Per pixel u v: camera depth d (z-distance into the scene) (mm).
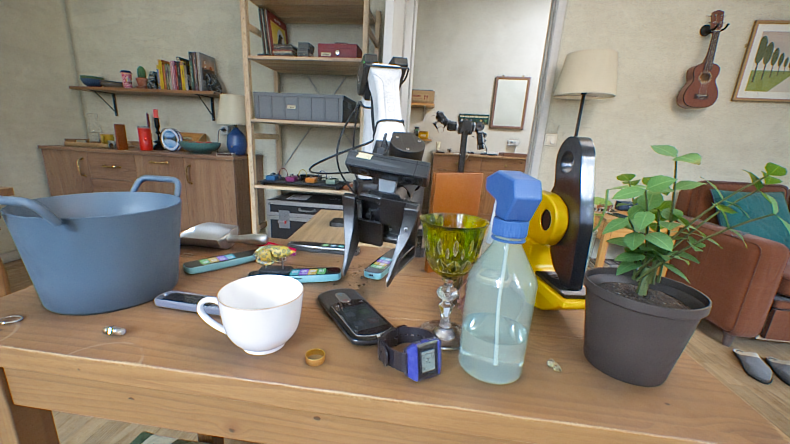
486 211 4317
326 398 330
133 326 416
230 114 2484
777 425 1327
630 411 321
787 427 1319
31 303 456
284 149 2793
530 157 2609
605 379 364
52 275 408
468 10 4144
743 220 2087
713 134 2377
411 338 406
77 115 2881
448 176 596
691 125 2380
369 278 594
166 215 466
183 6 2607
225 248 697
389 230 569
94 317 431
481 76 4312
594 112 2436
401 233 503
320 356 377
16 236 397
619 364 357
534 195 298
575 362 390
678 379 370
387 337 390
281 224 2462
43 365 366
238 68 2674
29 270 417
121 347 375
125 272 437
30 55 2512
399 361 346
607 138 2468
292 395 334
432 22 4227
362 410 328
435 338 354
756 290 1707
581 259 442
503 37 4171
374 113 707
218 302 352
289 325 366
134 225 427
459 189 613
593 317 373
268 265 585
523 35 4138
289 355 376
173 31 2664
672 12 2229
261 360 366
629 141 2455
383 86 681
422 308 497
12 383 423
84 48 2789
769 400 1462
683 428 304
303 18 2405
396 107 673
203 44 2661
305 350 386
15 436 440
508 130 4434
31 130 2557
